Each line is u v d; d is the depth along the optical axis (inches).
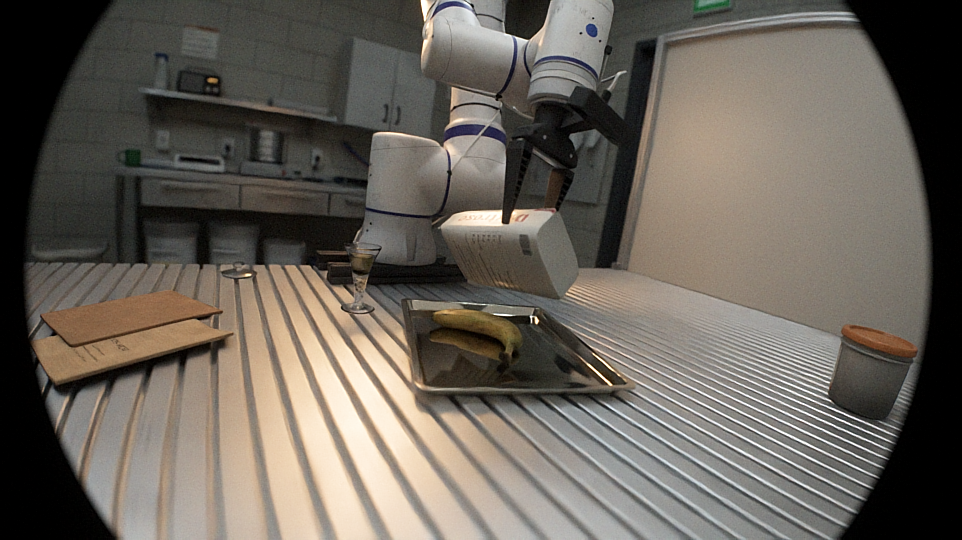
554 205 23.45
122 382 13.95
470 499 11.64
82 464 9.50
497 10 37.82
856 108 36.11
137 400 13.56
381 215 33.91
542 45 21.99
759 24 43.34
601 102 18.76
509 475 12.96
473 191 35.49
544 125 21.12
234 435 12.61
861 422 18.95
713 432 17.06
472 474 12.77
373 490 11.41
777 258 43.95
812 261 40.74
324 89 109.99
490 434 15.23
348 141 117.46
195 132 94.89
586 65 21.05
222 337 18.50
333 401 15.74
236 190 82.56
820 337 36.51
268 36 98.42
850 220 37.41
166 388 14.31
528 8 134.47
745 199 47.09
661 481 13.41
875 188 35.12
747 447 16.01
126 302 21.08
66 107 75.67
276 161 92.31
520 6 137.86
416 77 112.23
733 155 48.22
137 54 82.62
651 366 24.13
